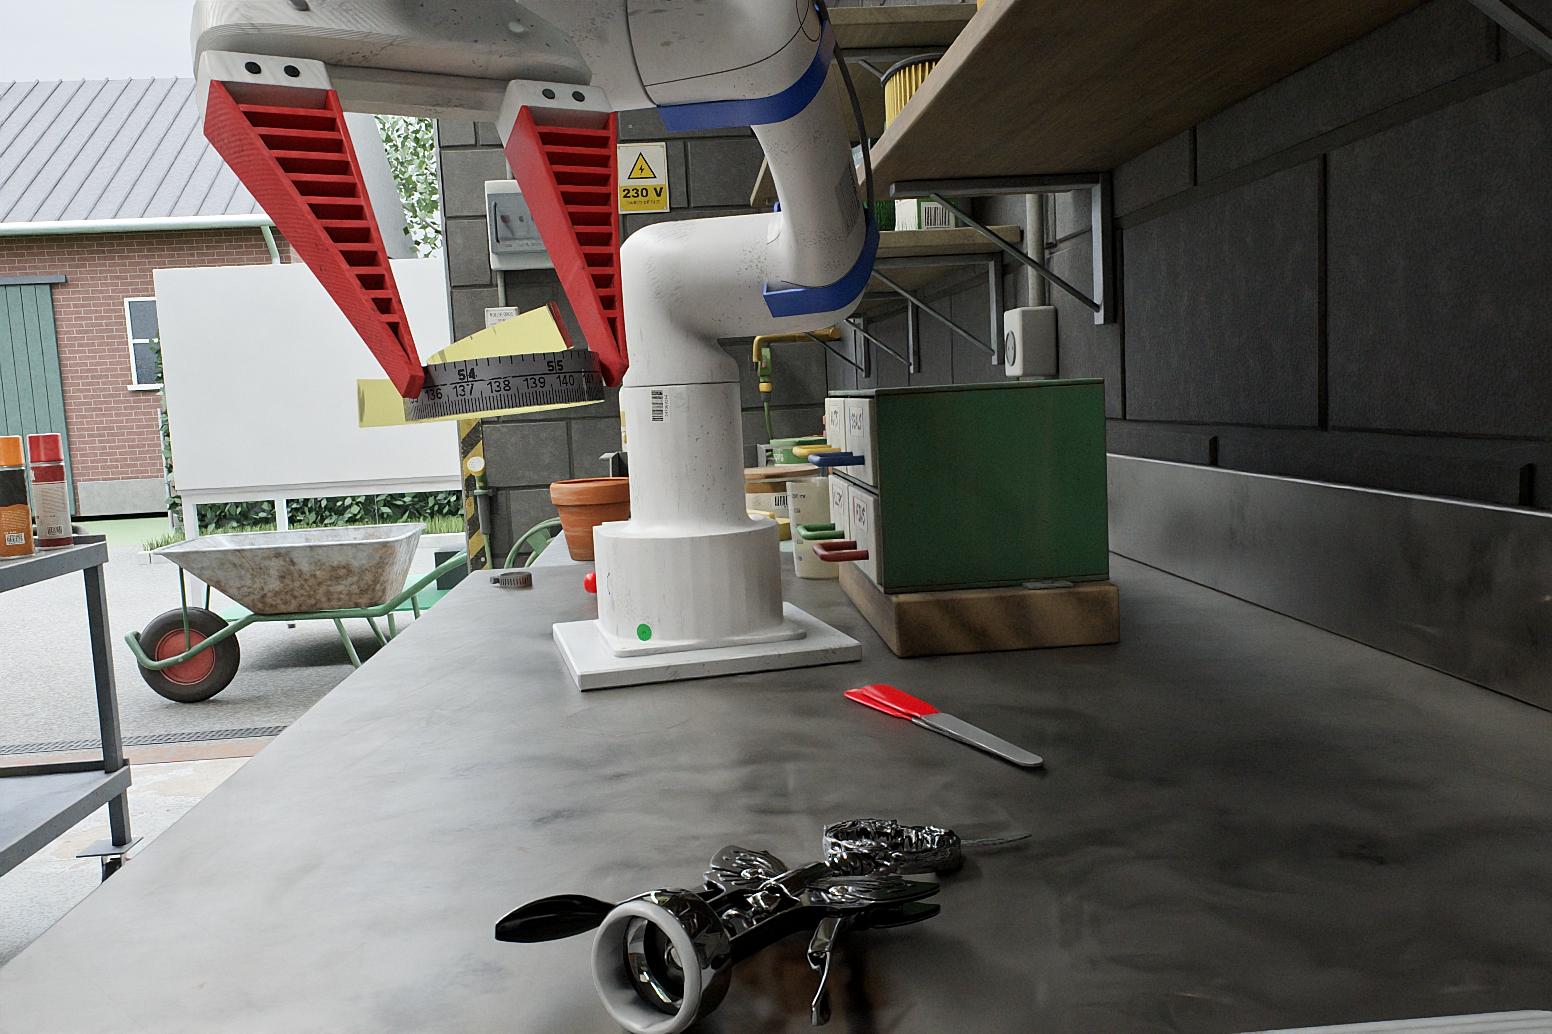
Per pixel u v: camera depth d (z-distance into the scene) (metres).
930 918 0.427
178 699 4.804
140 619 6.947
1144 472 1.168
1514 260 0.676
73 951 0.439
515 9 0.436
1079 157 1.179
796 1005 0.371
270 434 5.179
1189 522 1.070
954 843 0.468
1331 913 0.417
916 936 0.414
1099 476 0.851
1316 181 0.875
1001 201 1.703
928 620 0.831
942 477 0.843
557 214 0.407
